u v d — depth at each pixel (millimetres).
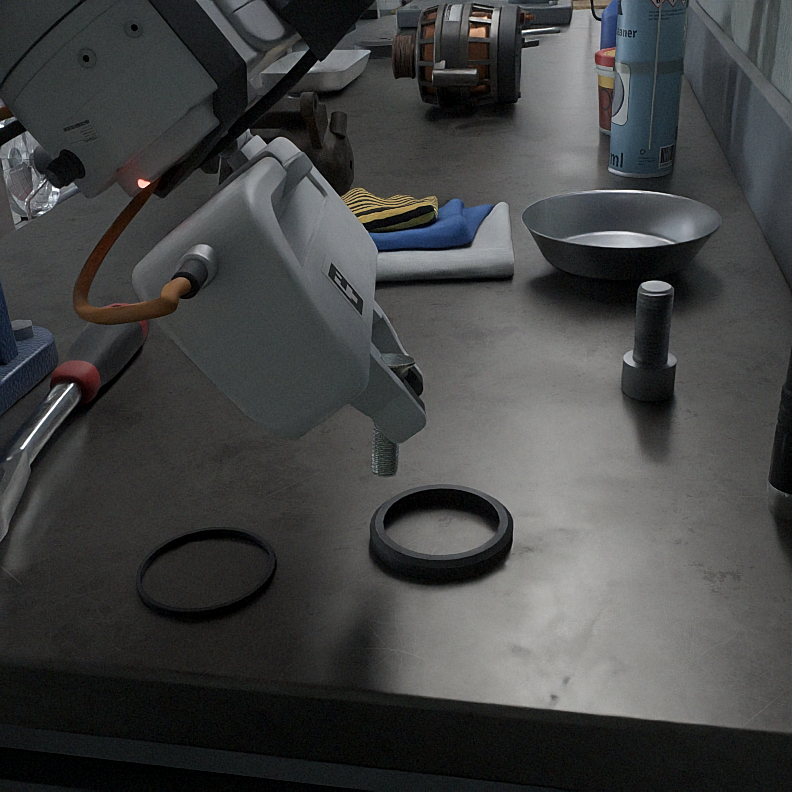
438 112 1336
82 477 507
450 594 408
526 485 481
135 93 320
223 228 290
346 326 321
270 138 962
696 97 1346
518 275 748
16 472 480
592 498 469
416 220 787
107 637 393
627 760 350
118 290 757
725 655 369
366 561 431
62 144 336
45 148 348
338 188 914
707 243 796
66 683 384
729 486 473
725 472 484
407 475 495
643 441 515
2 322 585
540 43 1912
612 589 407
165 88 321
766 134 813
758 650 371
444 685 361
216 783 541
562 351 621
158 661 380
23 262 829
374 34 2160
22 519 474
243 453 522
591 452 507
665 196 787
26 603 415
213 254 288
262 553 440
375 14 10817
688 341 626
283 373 297
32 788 549
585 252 691
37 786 547
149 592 418
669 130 971
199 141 352
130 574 430
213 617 402
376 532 436
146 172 344
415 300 711
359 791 532
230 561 436
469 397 569
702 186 949
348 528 455
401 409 382
